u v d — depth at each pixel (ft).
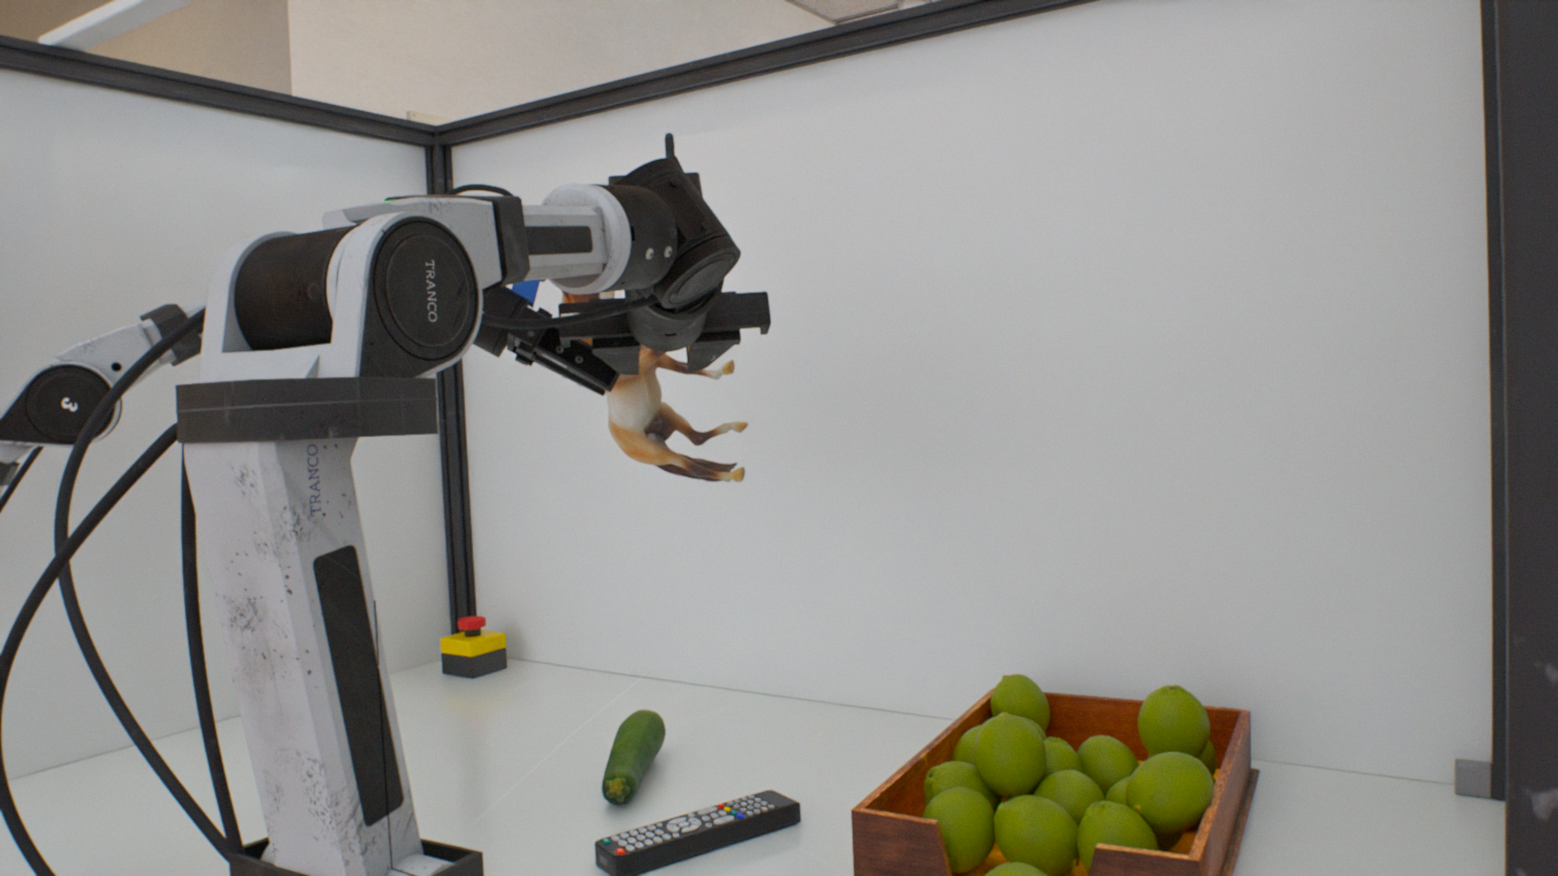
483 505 5.645
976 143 4.084
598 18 13.258
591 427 5.208
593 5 13.187
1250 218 3.586
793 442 4.601
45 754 4.064
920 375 4.267
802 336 4.546
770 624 4.720
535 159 5.301
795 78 4.488
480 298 1.484
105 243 4.273
